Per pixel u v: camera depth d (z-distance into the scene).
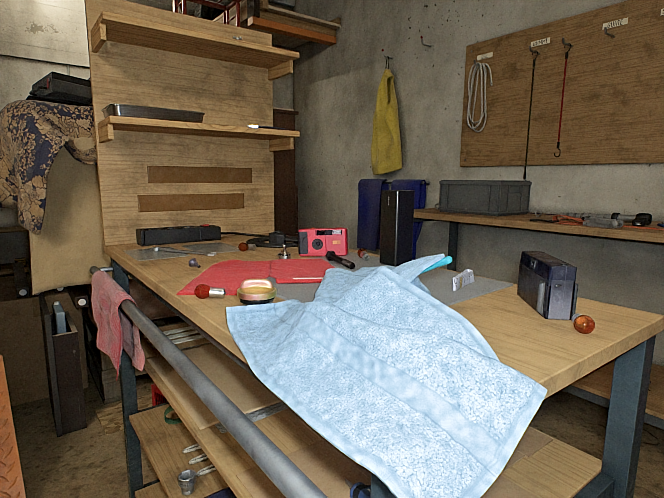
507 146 2.385
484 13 2.437
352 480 0.607
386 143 3.029
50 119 1.637
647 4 1.821
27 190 1.563
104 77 1.100
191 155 1.258
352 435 0.312
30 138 1.529
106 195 1.140
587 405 1.981
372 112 3.242
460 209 2.214
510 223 1.854
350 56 3.383
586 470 0.636
